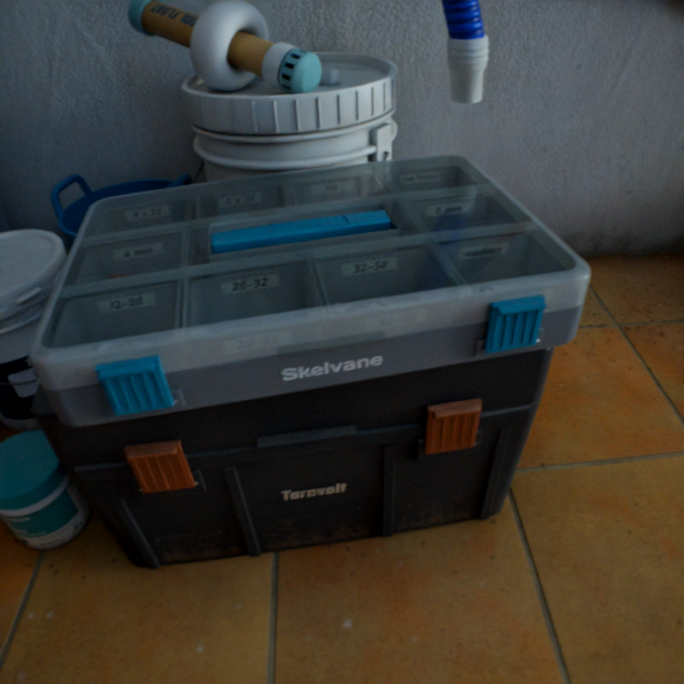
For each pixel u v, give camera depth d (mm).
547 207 1172
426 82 1001
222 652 583
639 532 674
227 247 548
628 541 665
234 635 599
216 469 555
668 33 946
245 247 552
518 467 773
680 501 706
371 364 479
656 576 624
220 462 543
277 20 924
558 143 1080
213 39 696
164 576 660
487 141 1077
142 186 1051
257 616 617
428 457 584
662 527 677
